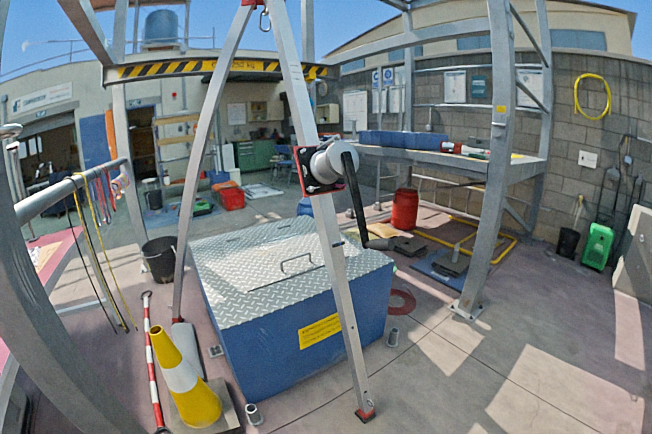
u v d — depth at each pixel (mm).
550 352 956
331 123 5280
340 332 1075
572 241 1789
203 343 1254
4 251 194
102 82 1091
